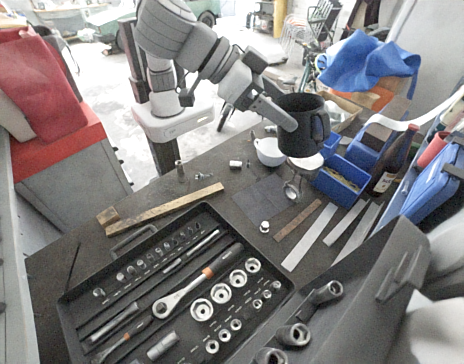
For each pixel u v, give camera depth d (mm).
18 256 375
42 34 1016
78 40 6150
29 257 457
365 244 234
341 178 689
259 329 373
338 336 115
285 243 551
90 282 444
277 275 473
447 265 143
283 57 3811
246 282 476
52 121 725
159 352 362
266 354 214
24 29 693
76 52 5073
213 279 484
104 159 967
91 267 497
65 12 5340
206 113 992
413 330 117
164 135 920
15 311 306
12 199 478
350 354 109
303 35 3696
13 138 786
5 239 393
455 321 101
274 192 663
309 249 537
